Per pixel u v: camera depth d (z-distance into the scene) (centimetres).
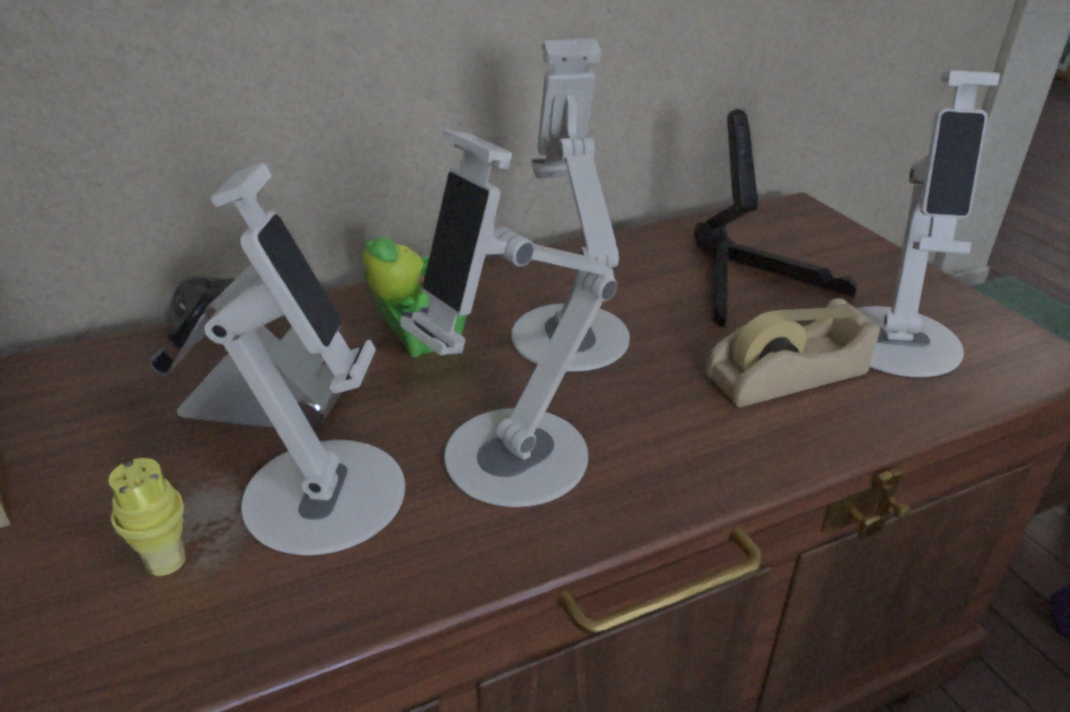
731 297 92.3
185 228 88.5
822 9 108.8
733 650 78.6
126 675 52.9
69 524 63.4
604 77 100.4
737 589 72.8
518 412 68.9
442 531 63.3
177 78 80.6
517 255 57.5
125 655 54.1
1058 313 128.0
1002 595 121.6
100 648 54.5
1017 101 131.6
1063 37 128.4
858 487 70.3
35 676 52.8
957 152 72.9
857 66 116.4
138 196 84.7
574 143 73.3
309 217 93.7
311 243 95.5
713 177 115.8
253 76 83.4
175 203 86.7
